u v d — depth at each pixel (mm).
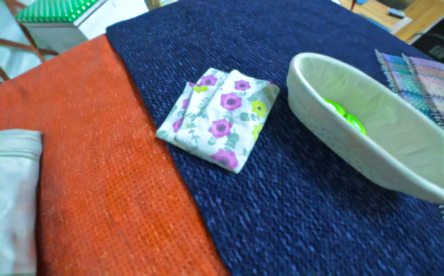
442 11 1032
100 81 330
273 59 326
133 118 285
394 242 184
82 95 315
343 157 231
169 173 236
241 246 186
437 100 270
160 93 284
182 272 183
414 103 272
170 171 237
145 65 318
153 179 232
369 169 195
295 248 187
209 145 211
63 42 871
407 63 322
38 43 933
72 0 754
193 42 353
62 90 318
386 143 224
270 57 329
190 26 384
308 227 197
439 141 168
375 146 156
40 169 242
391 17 761
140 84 295
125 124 280
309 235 193
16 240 143
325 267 176
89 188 225
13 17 791
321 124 206
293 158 237
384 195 210
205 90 272
